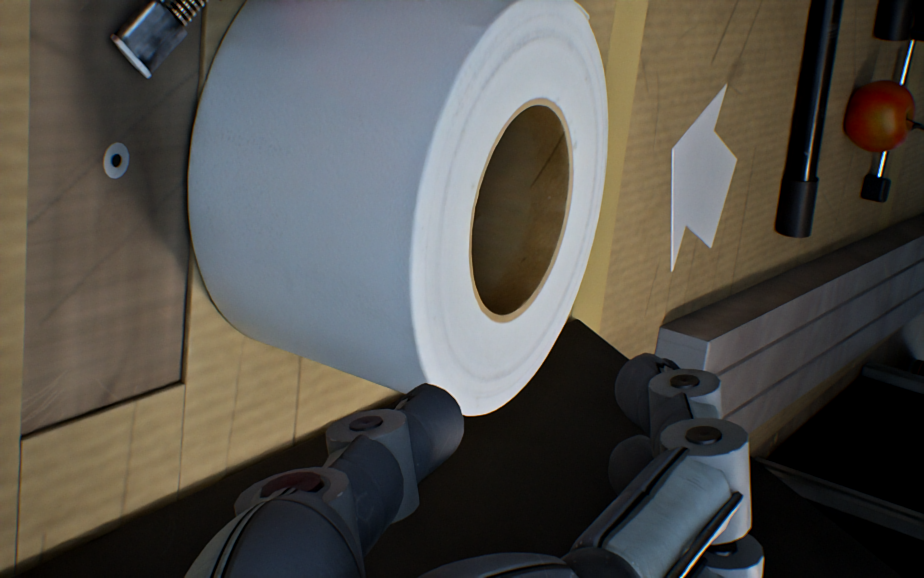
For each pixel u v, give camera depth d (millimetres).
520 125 534
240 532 212
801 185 1137
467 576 205
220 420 545
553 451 685
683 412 265
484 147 467
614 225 859
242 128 478
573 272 559
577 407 735
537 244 543
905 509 1225
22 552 467
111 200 468
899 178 1549
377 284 456
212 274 506
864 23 1262
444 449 293
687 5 879
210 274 507
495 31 457
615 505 232
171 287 505
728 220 1057
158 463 517
